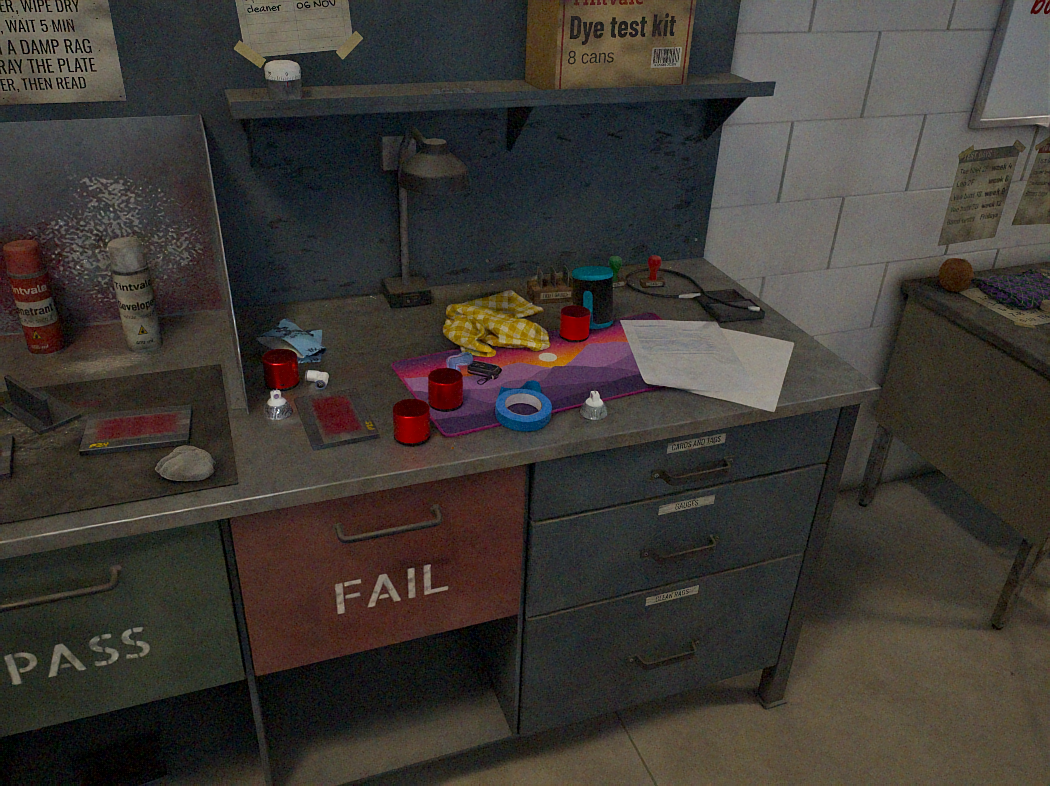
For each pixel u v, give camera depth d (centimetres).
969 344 236.4
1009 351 222.6
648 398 162.7
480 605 163.0
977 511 287.6
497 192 195.8
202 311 185.1
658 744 205.4
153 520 128.6
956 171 243.1
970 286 251.5
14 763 176.9
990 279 251.2
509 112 186.8
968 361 237.6
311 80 171.0
